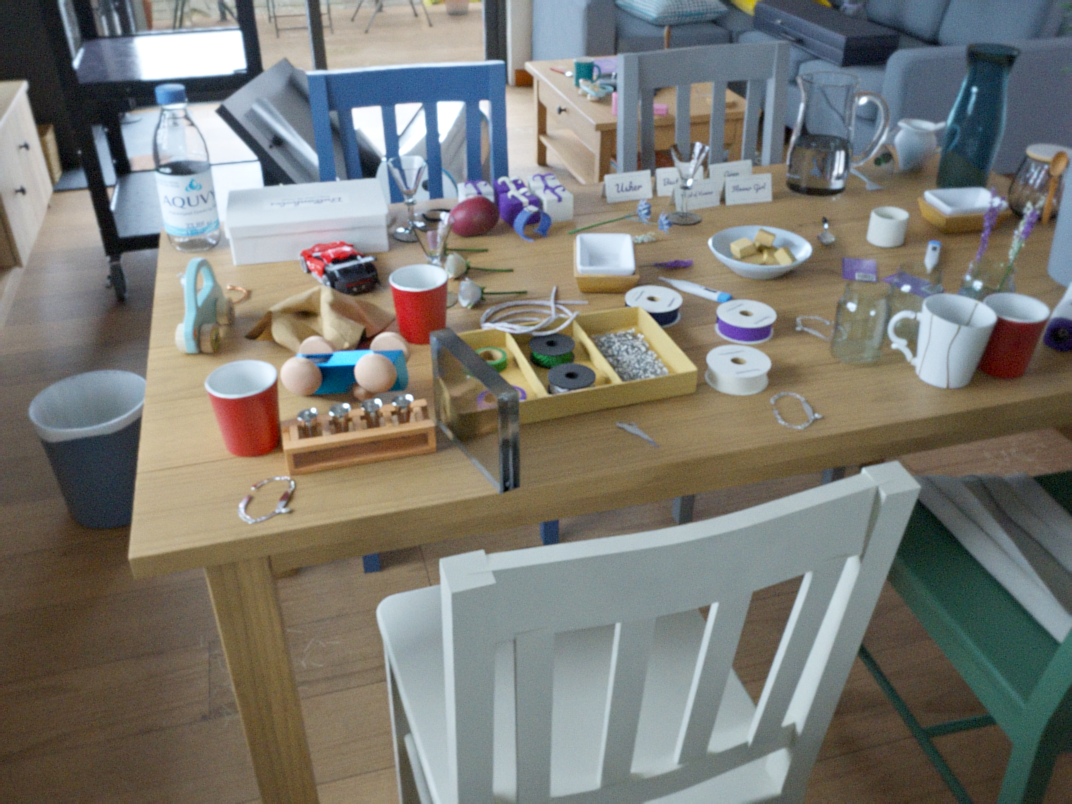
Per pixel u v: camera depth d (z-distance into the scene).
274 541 1.026
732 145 3.575
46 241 3.537
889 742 1.693
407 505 1.058
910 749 1.681
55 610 1.965
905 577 1.407
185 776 1.637
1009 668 1.244
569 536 2.155
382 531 1.059
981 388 1.259
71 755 1.673
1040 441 2.461
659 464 1.121
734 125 3.525
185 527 1.027
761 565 0.801
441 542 2.138
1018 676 1.233
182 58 3.089
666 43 3.954
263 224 1.550
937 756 1.423
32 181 3.499
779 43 2.167
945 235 1.681
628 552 0.745
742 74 2.191
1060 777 1.633
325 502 1.062
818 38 4.012
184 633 1.912
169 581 2.036
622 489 1.124
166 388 1.262
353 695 1.782
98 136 4.460
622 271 1.460
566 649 1.273
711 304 1.461
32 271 3.322
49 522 2.198
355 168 2.067
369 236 1.604
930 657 1.856
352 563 2.082
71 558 2.096
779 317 1.426
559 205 1.719
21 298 3.149
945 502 1.470
